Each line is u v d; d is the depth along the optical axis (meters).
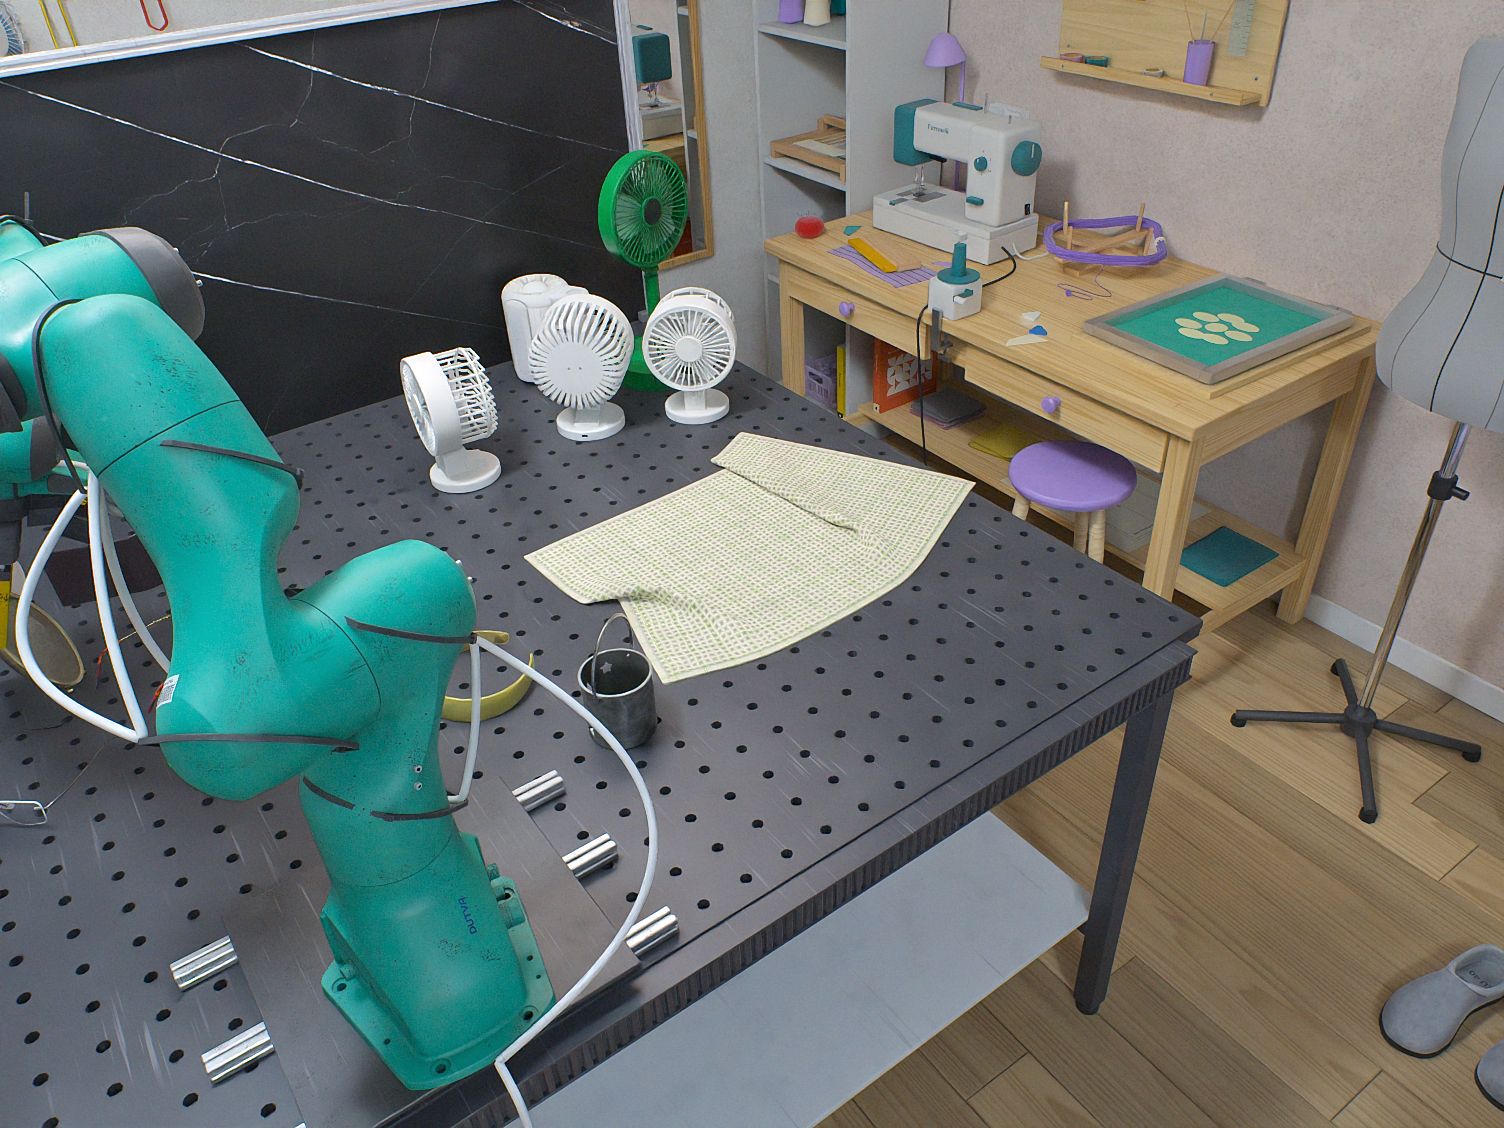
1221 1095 1.753
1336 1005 1.867
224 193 1.725
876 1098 1.776
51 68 1.516
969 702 1.320
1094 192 2.757
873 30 2.803
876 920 1.773
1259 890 2.061
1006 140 2.480
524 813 1.164
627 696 1.225
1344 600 2.596
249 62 1.666
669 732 1.290
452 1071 0.925
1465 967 1.894
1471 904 2.014
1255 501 2.699
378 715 0.855
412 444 1.888
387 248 1.910
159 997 1.037
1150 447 2.095
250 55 1.663
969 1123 1.736
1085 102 2.683
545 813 1.198
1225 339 2.200
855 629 1.427
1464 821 2.168
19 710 1.378
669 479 1.757
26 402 0.802
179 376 0.773
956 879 1.830
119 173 1.633
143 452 0.760
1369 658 2.562
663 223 1.928
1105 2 2.516
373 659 0.820
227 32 1.617
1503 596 2.287
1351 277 2.305
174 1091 0.961
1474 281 1.745
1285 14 2.208
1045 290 2.502
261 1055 0.979
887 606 1.463
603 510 1.688
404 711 0.870
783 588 1.501
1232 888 2.068
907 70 2.918
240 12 2.384
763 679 1.357
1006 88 2.864
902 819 1.171
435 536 1.652
